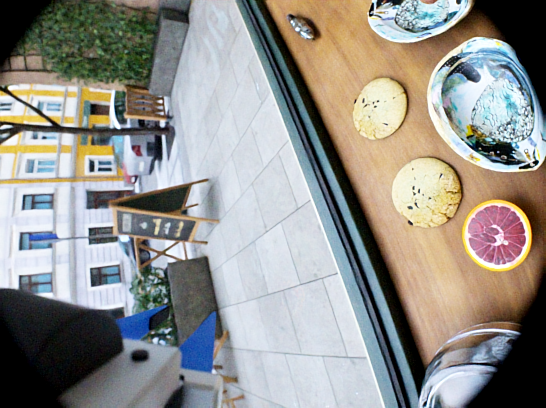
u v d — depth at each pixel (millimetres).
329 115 452
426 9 284
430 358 307
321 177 433
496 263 219
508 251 210
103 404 52
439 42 282
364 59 380
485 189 254
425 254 317
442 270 298
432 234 309
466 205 273
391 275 361
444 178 283
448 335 288
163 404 72
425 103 307
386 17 319
